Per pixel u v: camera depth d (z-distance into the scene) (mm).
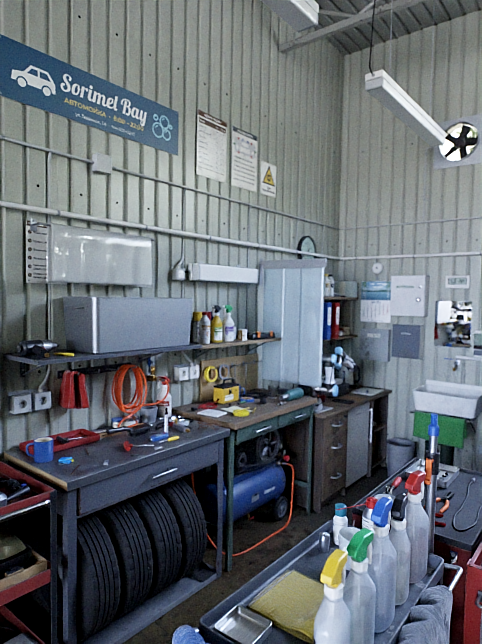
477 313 3905
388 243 4372
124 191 2647
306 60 4046
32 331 2255
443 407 3721
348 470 3851
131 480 2107
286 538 3093
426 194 4134
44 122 2251
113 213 2583
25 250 2221
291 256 4015
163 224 2870
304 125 4072
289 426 3590
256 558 2850
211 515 2905
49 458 2048
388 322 4373
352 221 4584
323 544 1355
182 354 3062
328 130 4408
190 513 2402
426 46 4094
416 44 4147
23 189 2200
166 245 2897
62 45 2302
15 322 2189
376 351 4400
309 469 3391
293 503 3590
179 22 2891
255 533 3151
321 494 3449
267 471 3293
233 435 2680
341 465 3678
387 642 957
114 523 2124
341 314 4698
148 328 2419
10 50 2104
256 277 3479
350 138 4570
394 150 4302
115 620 2234
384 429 4415
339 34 4214
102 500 1990
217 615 1060
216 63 3166
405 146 4248
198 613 2347
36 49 2203
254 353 3653
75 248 2305
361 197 4518
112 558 2018
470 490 1855
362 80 4473
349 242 4611
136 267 2607
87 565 1937
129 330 2325
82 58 2390
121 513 2181
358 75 4497
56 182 2314
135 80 2654
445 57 3999
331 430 3515
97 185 2495
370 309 4482
